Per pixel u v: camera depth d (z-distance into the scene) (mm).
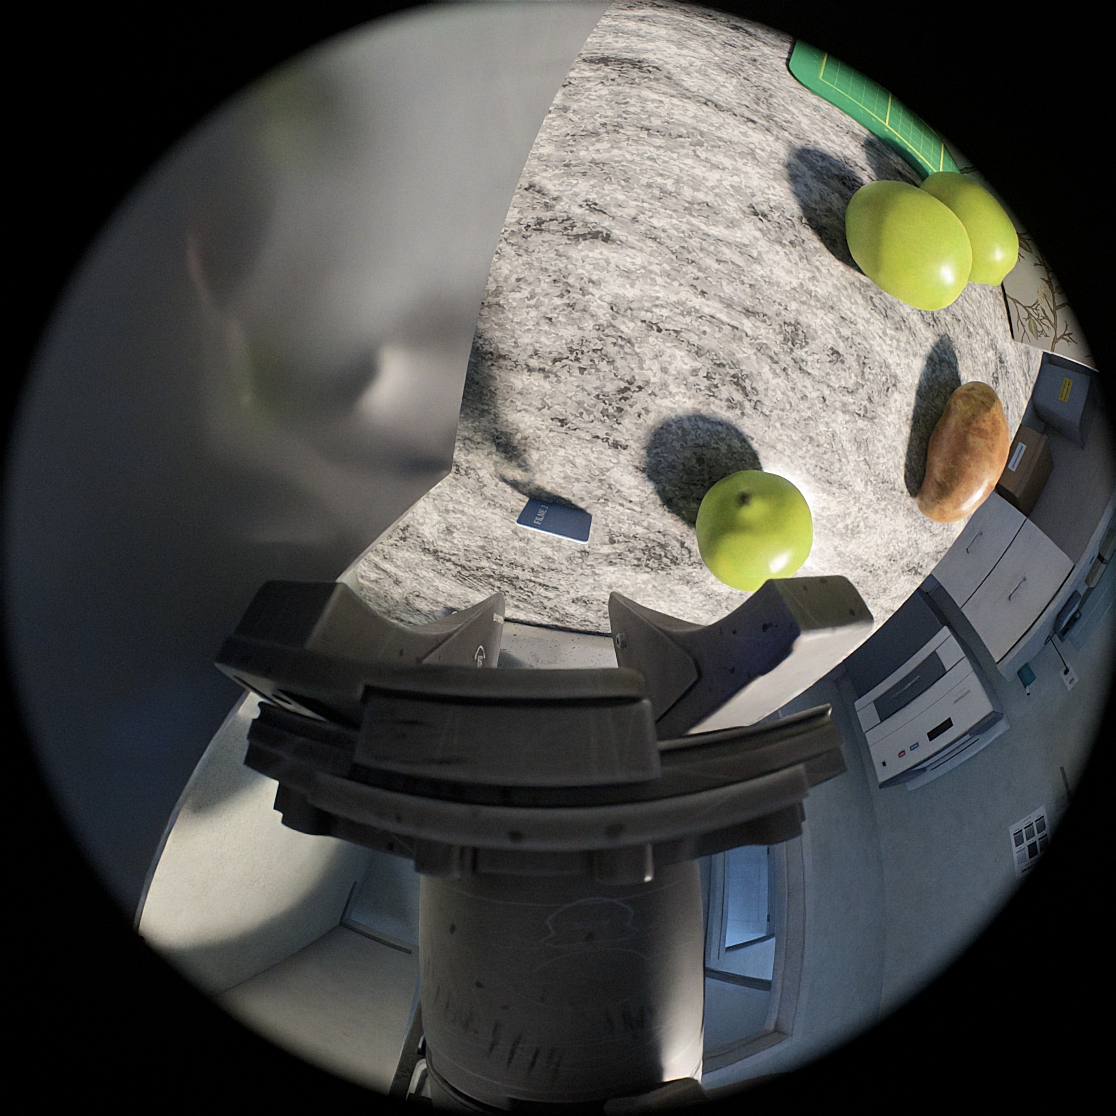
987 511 516
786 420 141
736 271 101
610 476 186
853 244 57
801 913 470
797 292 97
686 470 174
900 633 918
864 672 1063
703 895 1318
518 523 178
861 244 52
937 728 529
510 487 202
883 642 1007
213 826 89
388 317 55
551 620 273
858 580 188
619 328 134
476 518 222
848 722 1337
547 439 178
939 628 701
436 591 280
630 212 93
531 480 197
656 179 78
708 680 55
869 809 839
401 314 59
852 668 1151
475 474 201
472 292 83
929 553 154
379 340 57
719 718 56
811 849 710
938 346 73
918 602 856
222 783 116
